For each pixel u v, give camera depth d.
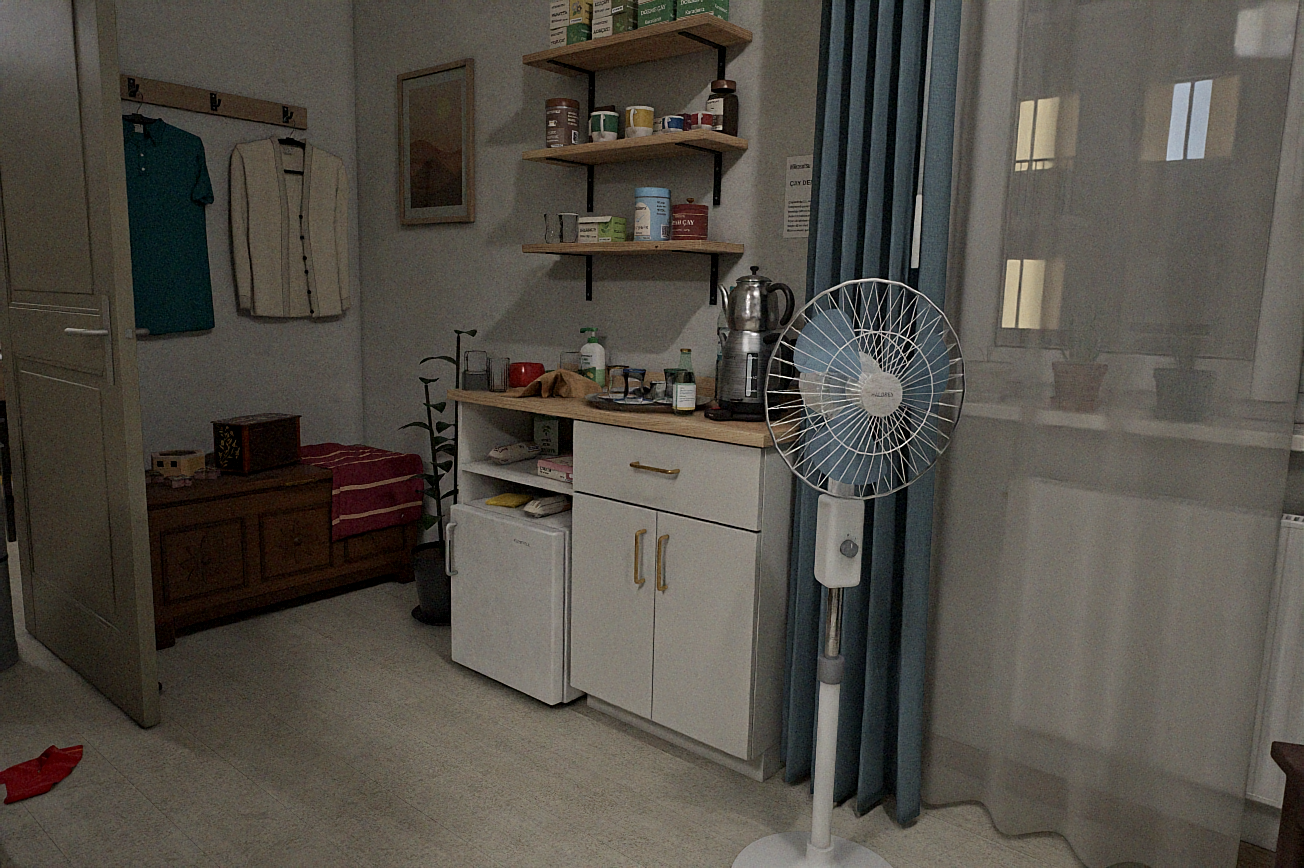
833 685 1.667
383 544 3.407
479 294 3.232
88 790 2.030
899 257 1.817
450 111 3.216
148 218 3.032
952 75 1.727
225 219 3.282
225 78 3.224
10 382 2.760
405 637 2.964
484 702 2.511
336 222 3.563
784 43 2.327
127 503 2.219
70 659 2.651
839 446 1.596
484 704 2.499
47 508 2.656
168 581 2.807
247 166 3.256
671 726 2.210
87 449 2.377
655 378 2.706
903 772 1.926
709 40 2.384
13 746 2.213
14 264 2.624
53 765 2.106
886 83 1.806
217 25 3.181
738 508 2.009
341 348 3.703
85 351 2.304
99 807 1.966
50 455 2.586
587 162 2.748
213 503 2.891
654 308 2.704
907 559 1.858
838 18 1.837
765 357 2.109
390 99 3.461
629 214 2.731
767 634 2.067
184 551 2.838
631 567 2.243
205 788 2.050
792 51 2.314
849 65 1.879
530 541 2.417
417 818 1.954
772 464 1.996
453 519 2.633
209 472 2.985
